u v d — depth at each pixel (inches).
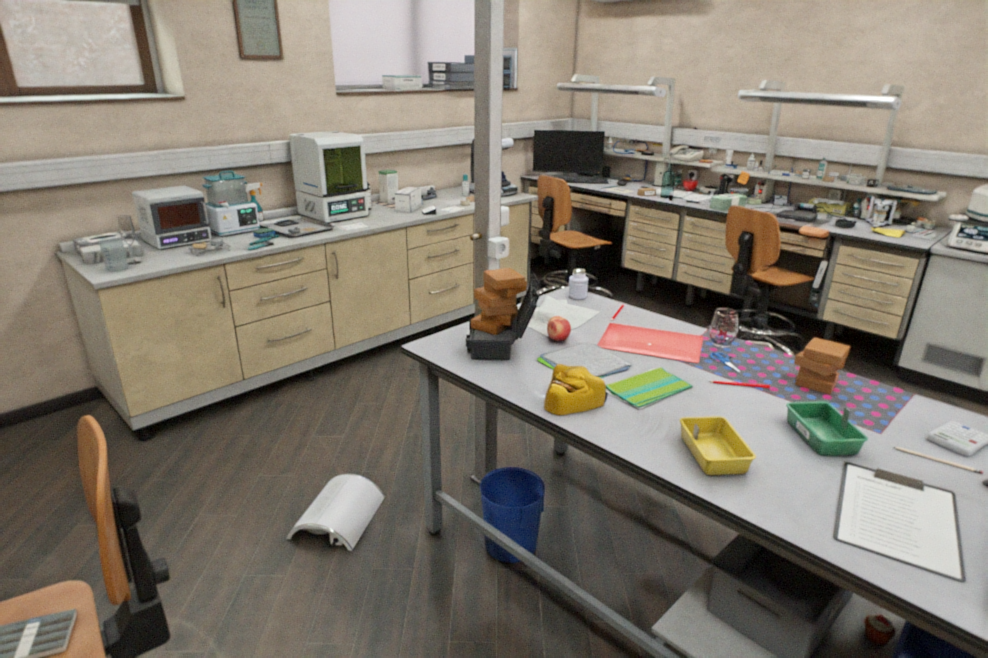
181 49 123.51
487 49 79.28
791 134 164.50
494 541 83.56
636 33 187.64
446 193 175.27
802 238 146.42
